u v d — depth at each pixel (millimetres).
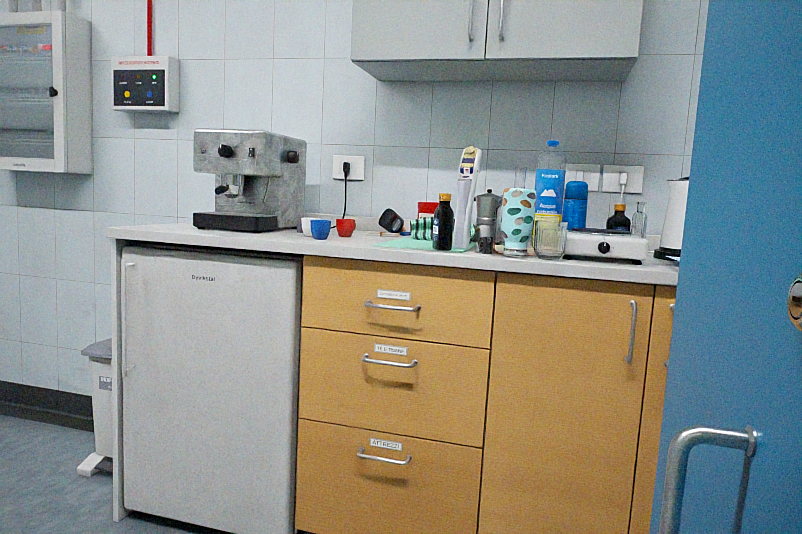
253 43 2065
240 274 1528
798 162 265
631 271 1241
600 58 1500
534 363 1337
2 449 2130
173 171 2208
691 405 415
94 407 2008
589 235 1348
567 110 1806
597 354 1297
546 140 1832
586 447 1325
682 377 448
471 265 1333
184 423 1626
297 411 1598
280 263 1495
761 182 311
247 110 2098
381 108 1964
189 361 1600
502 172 1879
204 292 1564
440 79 1870
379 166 1987
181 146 2187
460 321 1374
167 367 1621
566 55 1510
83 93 2227
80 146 2234
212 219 1676
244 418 1571
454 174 1921
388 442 1454
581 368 1310
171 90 2114
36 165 2203
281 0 2020
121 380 1681
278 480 1563
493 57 1560
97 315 2374
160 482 1669
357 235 1774
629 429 1296
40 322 2459
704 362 391
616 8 1467
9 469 1989
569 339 1310
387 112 1960
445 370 1396
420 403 1422
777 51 304
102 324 2372
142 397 1655
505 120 1859
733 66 382
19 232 2439
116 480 1702
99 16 2224
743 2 371
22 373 2515
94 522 1709
